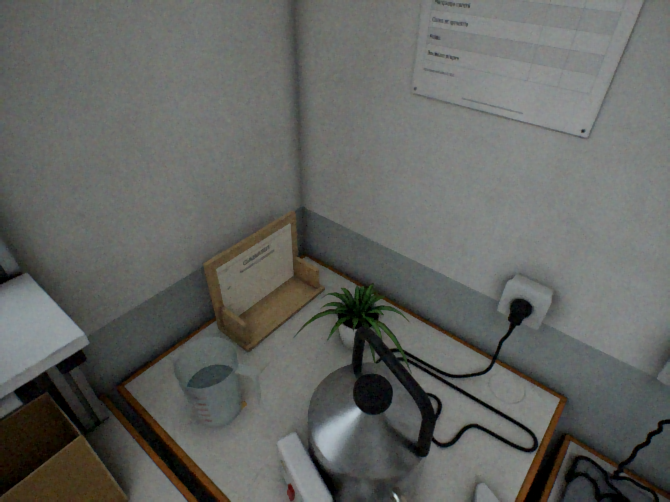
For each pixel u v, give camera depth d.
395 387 0.645
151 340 0.890
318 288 1.071
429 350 0.935
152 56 0.650
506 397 0.846
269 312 1.004
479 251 0.820
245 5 0.739
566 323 0.773
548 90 0.606
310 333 0.968
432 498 0.697
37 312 0.514
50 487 0.569
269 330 0.961
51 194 0.618
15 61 0.522
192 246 0.872
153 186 0.744
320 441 0.598
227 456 0.746
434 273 0.924
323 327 0.982
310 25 0.821
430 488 0.709
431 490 0.707
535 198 0.698
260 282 1.007
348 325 0.893
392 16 0.706
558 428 0.909
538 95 0.618
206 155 0.806
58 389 0.688
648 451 0.791
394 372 0.569
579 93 0.583
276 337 0.957
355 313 0.884
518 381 0.876
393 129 0.813
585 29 0.545
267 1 0.771
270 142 0.925
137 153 0.696
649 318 0.672
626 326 0.703
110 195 0.689
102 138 0.642
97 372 0.814
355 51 0.784
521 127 0.658
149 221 0.767
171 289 0.875
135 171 0.706
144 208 0.748
